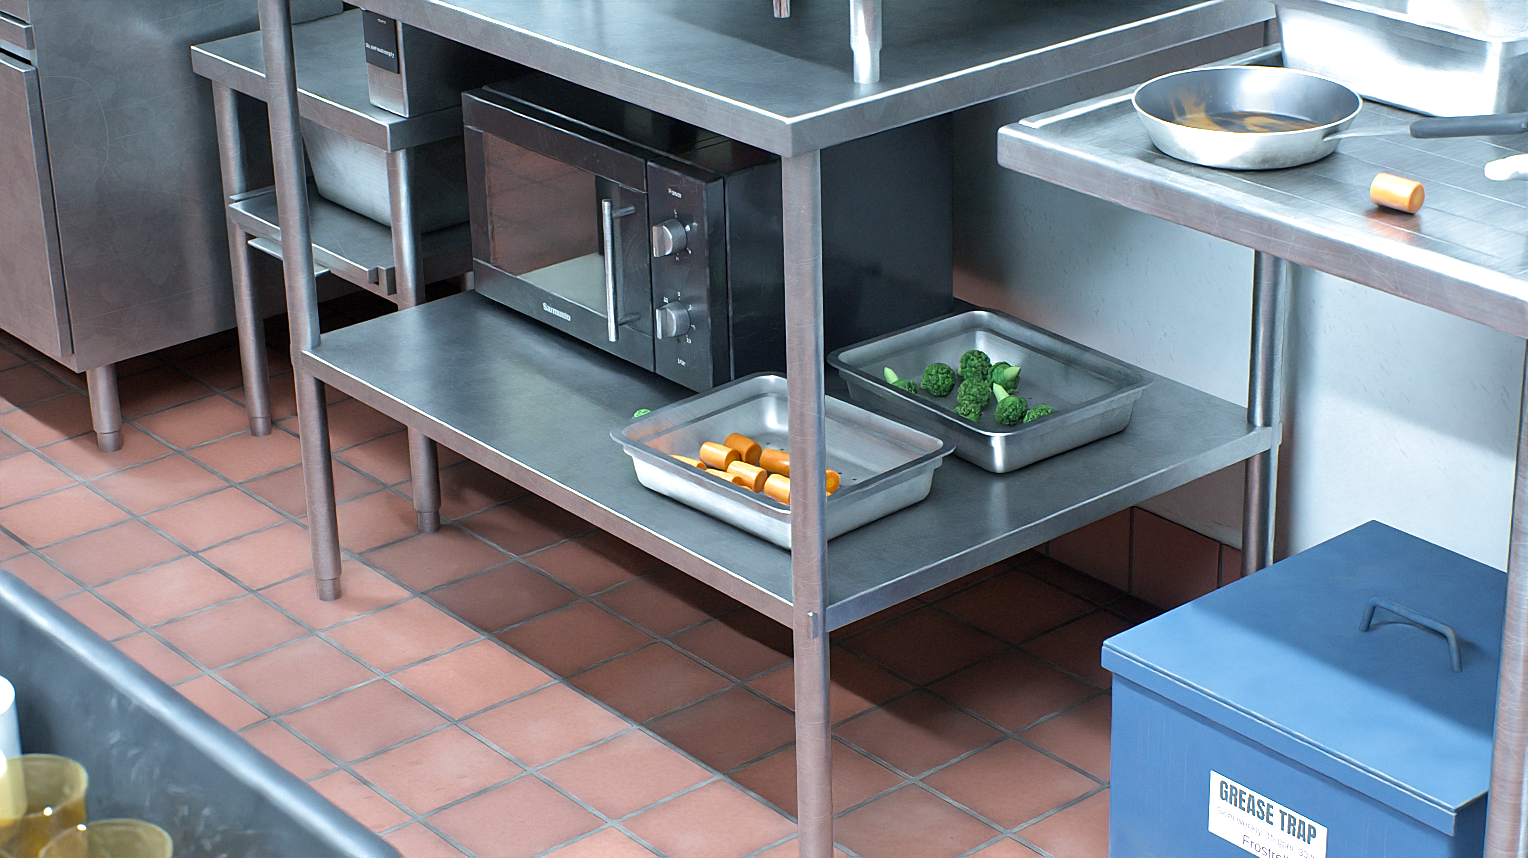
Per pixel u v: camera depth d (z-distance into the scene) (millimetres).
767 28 3081
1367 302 3385
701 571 3164
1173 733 2994
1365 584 3133
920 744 3497
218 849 1622
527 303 3779
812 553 3006
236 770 1600
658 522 3241
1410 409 3379
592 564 3965
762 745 3505
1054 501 3264
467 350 3721
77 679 1729
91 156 4148
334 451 4334
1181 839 3030
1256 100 2819
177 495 4206
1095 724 3530
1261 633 3037
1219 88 2823
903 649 3718
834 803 3378
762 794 3401
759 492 3299
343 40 4170
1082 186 2686
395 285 3949
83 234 4177
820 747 3098
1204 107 2819
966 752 3477
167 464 4307
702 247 3446
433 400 3575
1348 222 2541
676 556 3194
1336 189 2621
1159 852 3062
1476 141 2734
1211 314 3586
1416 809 2748
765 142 2827
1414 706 2888
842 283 3599
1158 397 3524
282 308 4432
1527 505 2475
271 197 4222
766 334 3542
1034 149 2722
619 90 2992
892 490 3222
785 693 3621
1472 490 3340
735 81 2910
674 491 3279
